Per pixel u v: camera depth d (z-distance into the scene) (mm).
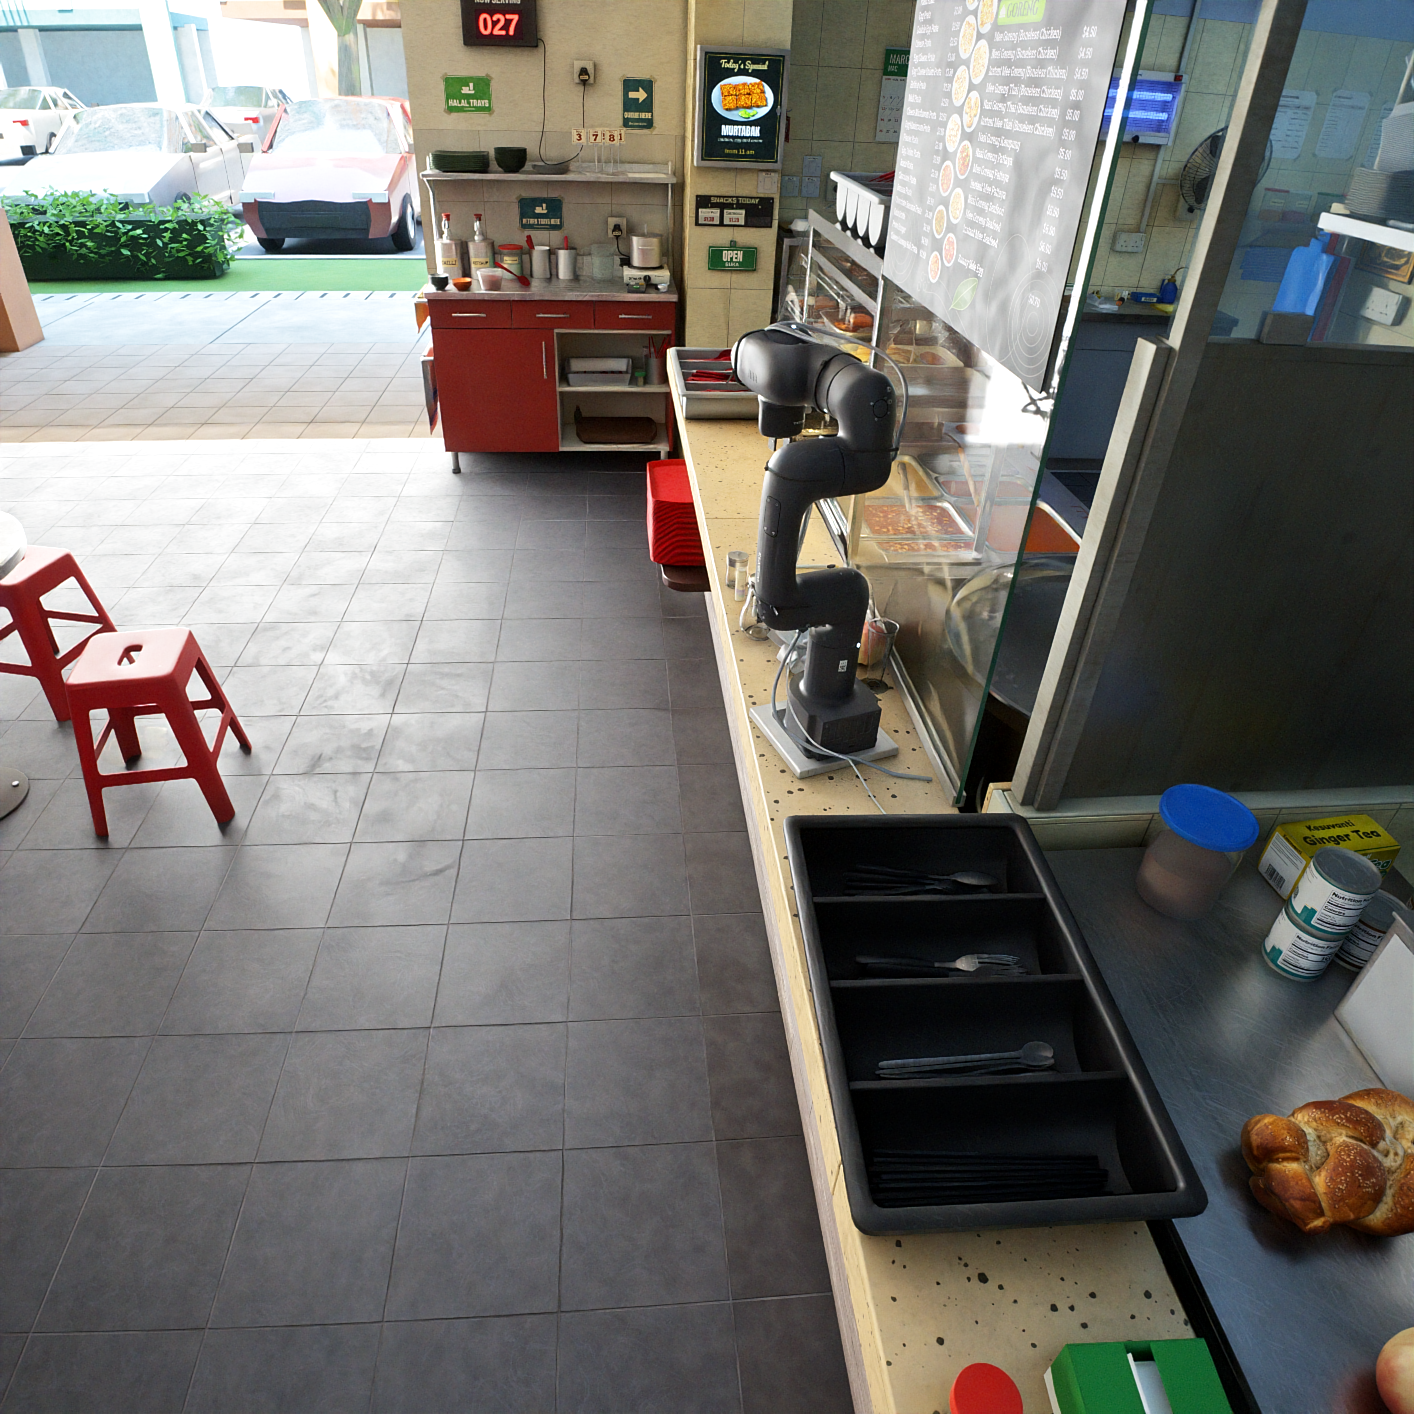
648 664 3245
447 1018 2030
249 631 3334
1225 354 951
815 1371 1489
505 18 3846
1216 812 1147
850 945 1123
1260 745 1279
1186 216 4532
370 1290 1564
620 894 2354
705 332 4340
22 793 2560
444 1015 2036
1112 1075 911
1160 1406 707
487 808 2602
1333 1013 1064
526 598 3603
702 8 3609
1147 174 4449
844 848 1214
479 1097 1877
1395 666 1218
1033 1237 866
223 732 2577
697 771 2770
